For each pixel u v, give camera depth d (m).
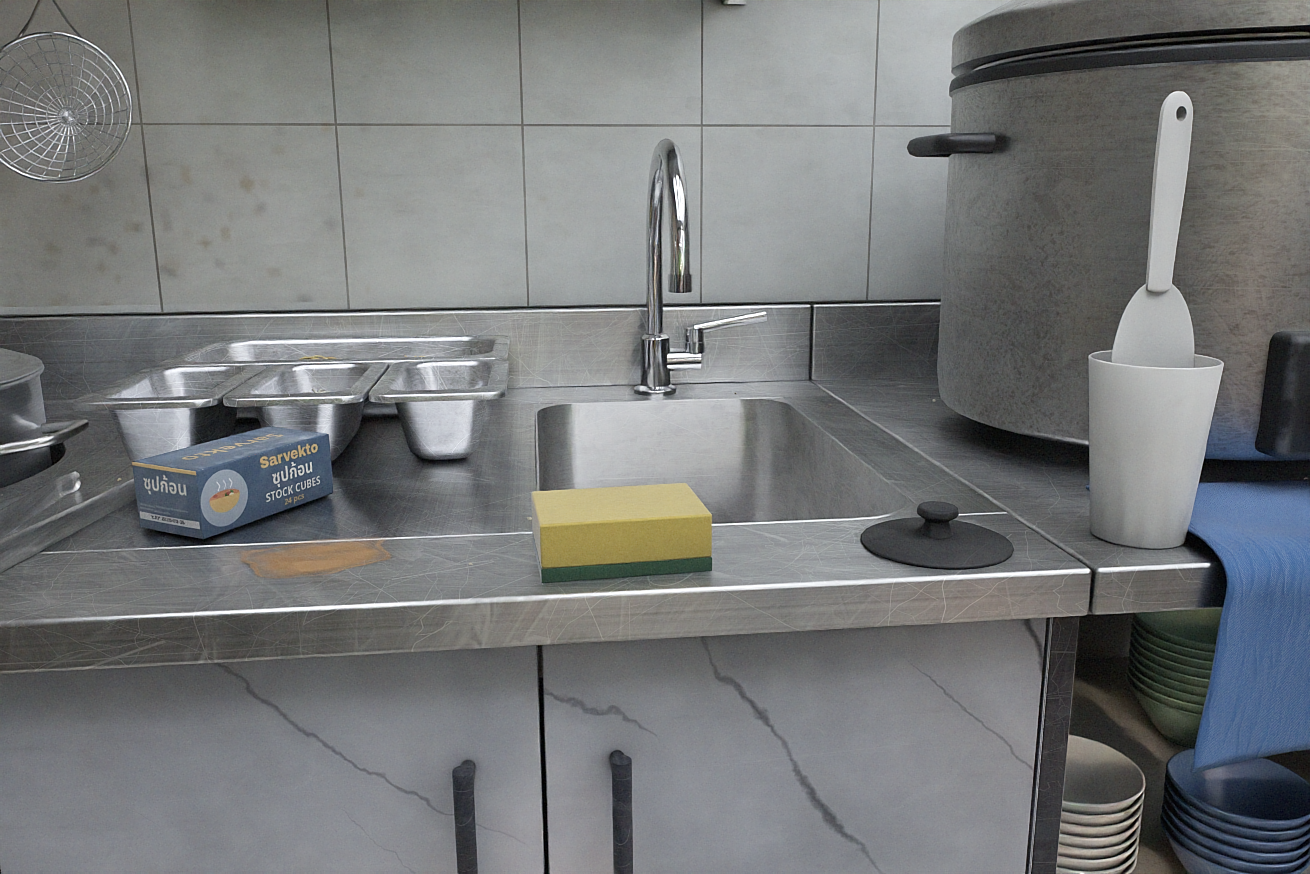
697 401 1.116
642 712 0.641
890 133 1.186
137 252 1.119
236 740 0.613
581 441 1.110
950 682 0.662
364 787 0.630
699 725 0.647
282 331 1.141
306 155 1.117
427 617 0.564
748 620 0.586
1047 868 0.702
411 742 0.627
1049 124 0.778
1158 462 0.621
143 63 1.079
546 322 1.173
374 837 0.638
